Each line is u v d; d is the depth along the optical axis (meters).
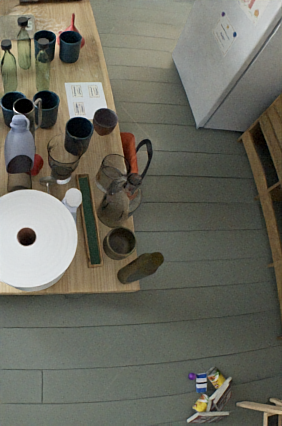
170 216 1.739
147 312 1.583
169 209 1.753
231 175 1.797
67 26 1.074
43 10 1.115
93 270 0.783
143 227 1.730
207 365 1.462
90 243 0.797
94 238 0.800
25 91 0.974
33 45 1.045
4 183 0.873
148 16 2.320
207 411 1.331
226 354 1.469
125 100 2.016
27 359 1.552
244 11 1.142
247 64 1.272
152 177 1.823
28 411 1.467
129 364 1.506
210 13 1.450
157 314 1.575
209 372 1.429
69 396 1.478
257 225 1.681
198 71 1.742
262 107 1.575
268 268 1.593
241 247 1.649
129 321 1.576
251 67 1.285
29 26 1.058
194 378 1.414
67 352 1.550
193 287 1.611
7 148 0.727
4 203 0.623
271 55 1.171
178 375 1.462
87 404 1.458
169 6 2.373
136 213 1.759
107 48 2.190
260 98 1.500
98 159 0.879
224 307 1.551
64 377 1.511
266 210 1.608
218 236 1.681
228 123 1.791
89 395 1.472
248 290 1.565
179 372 1.467
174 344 1.517
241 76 1.368
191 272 1.630
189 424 1.370
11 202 0.622
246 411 1.350
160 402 1.427
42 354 1.555
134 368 1.497
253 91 1.456
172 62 2.123
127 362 1.510
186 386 1.439
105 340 1.555
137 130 1.933
